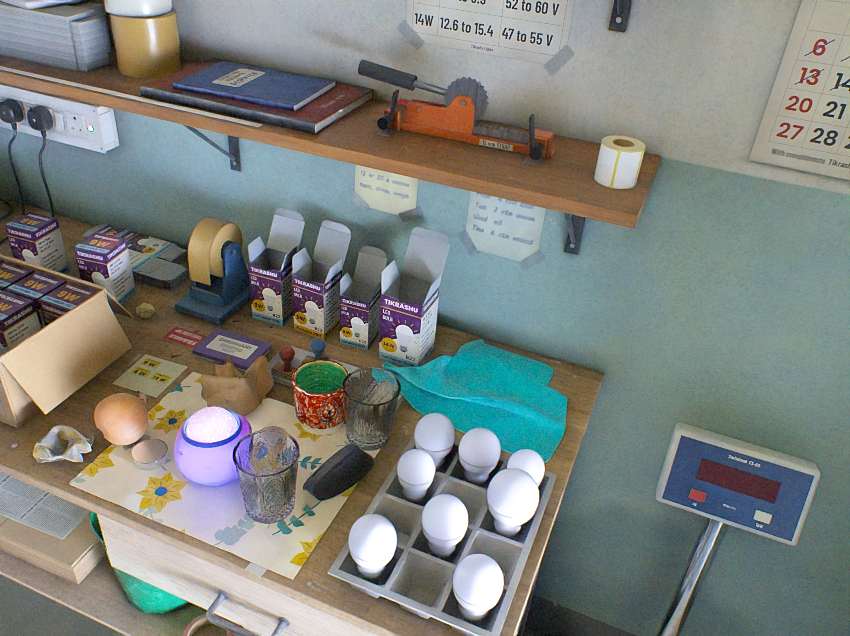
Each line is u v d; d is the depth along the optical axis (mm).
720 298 1148
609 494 1442
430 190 1255
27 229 1349
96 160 1533
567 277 1236
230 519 977
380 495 970
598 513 1479
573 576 1601
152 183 1503
